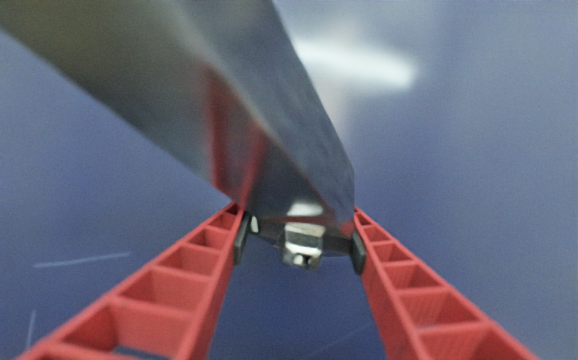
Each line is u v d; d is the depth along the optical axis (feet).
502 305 0.611
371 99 0.563
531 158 0.590
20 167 0.537
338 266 0.585
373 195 0.578
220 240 0.237
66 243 0.552
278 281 0.581
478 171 0.586
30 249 0.550
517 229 0.600
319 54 0.551
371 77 0.560
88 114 0.537
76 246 0.554
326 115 0.221
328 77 0.556
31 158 0.537
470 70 0.570
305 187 0.180
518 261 0.606
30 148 0.536
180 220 0.561
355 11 0.549
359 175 0.573
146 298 0.181
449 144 0.579
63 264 0.555
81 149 0.541
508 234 0.600
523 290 0.611
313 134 0.189
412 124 0.571
